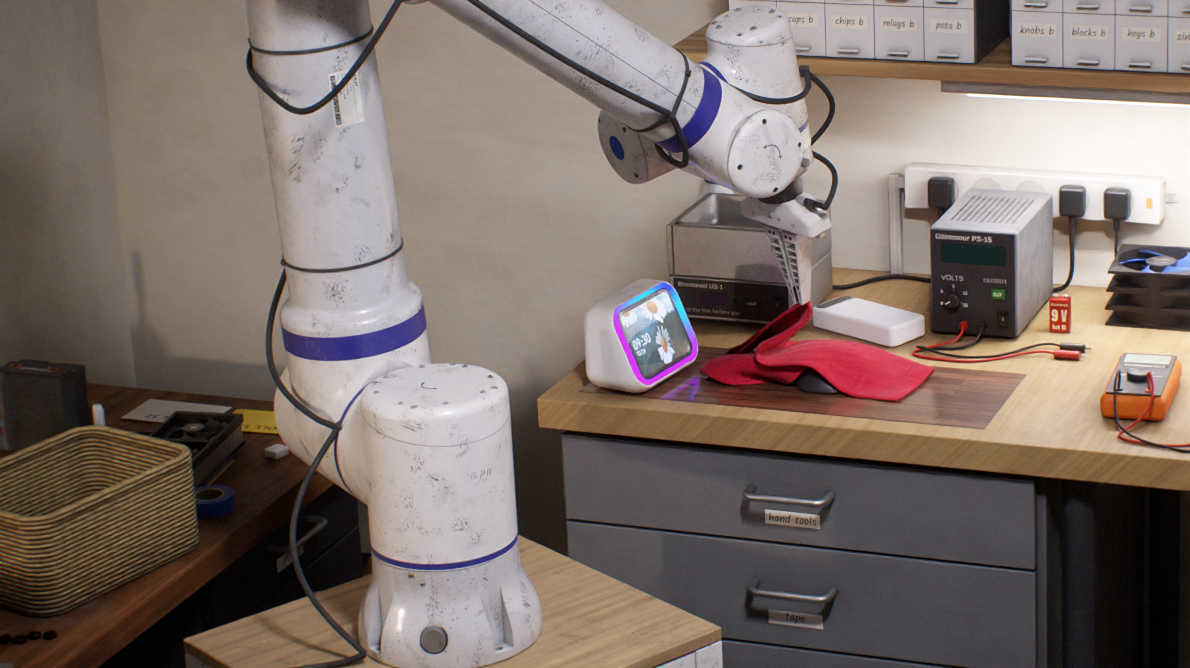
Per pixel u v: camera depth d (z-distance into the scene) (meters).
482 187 4.170
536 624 3.087
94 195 4.344
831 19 3.706
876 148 3.932
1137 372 3.414
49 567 3.220
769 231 3.476
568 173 4.113
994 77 3.640
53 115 4.226
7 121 4.118
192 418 3.746
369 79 3.048
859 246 3.983
